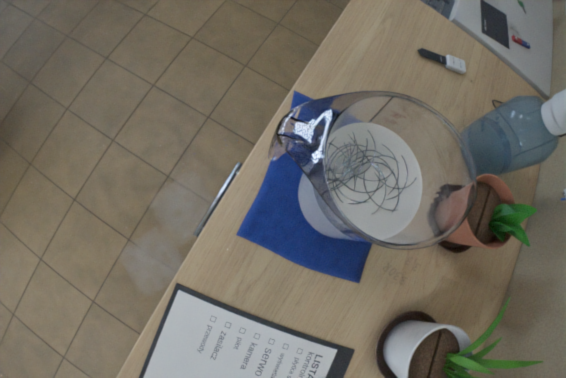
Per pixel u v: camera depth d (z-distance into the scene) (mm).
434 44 637
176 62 1477
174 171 1366
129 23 1496
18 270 1176
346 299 500
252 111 1467
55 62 1404
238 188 518
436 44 638
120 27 1486
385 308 504
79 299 1195
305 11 1631
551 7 773
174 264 1284
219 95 1465
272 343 468
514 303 500
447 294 521
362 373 475
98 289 1217
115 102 1398
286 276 497
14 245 1196
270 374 457
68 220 1260
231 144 1422
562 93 354
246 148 1426
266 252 502
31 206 1246
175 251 1296
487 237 456
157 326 456
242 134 1438
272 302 486
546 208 539
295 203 522
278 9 1613
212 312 468
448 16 773
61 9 1473
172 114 1419
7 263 1173
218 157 1403
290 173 532
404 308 507
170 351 447
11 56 1380
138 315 1218
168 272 1273
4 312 1121
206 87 1466
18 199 1243
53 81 1382
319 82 577
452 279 528
